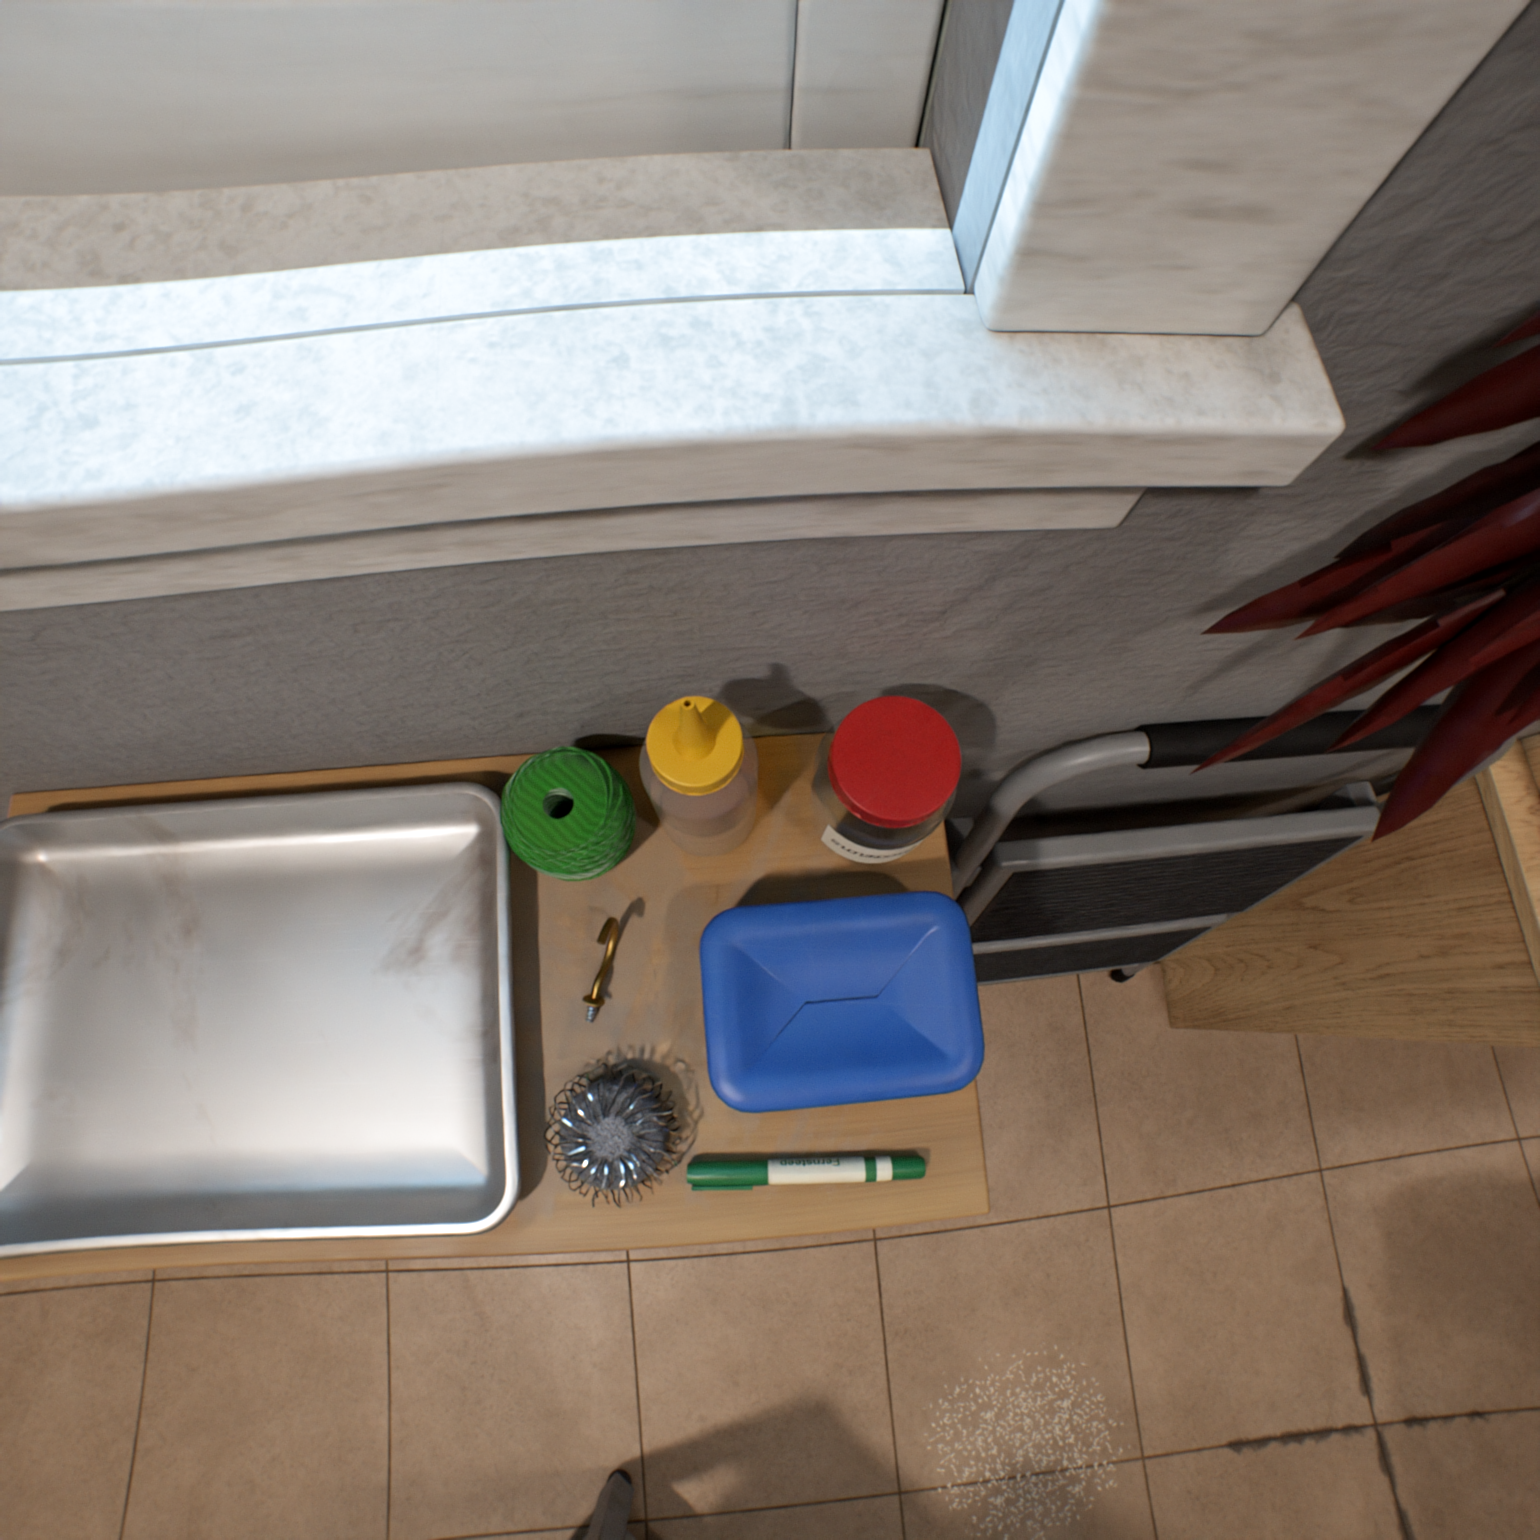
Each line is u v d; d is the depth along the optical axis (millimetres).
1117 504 240
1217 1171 1208
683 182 182
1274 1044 1265
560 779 407
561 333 168
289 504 165
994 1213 1186
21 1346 1086
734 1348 1123
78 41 158
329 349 165
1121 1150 1215
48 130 172
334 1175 404
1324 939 896
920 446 169
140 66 162
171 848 448
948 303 173
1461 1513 1085
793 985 401
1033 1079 1243
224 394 162
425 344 166
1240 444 173
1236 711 514
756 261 175
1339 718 520
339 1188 401
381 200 178
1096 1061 1253
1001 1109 1230
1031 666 409
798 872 459
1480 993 686
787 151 186
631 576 290
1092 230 144
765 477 176
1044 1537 1061
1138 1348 1133
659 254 175
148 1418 1066
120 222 175
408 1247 397
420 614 301
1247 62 115
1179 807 838
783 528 242
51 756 404
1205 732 512
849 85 180
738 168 184
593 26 163
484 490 170
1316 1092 1244
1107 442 171
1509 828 647
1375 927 814
